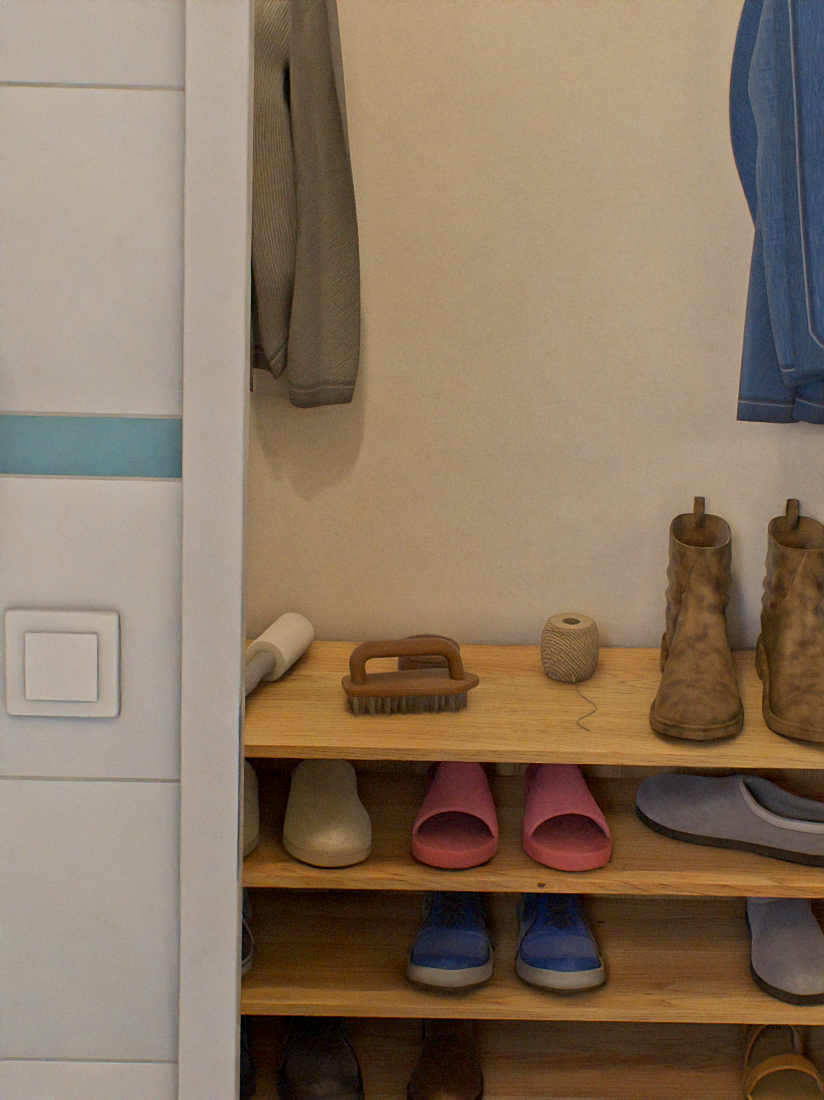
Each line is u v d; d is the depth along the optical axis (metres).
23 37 2.349
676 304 3.908
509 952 4.005
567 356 3.928
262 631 4.047
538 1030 4.169
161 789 2.563
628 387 3.944
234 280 2.404
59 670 2.511
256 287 3.785
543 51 3.795
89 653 2.506
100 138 2.377
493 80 3.806
